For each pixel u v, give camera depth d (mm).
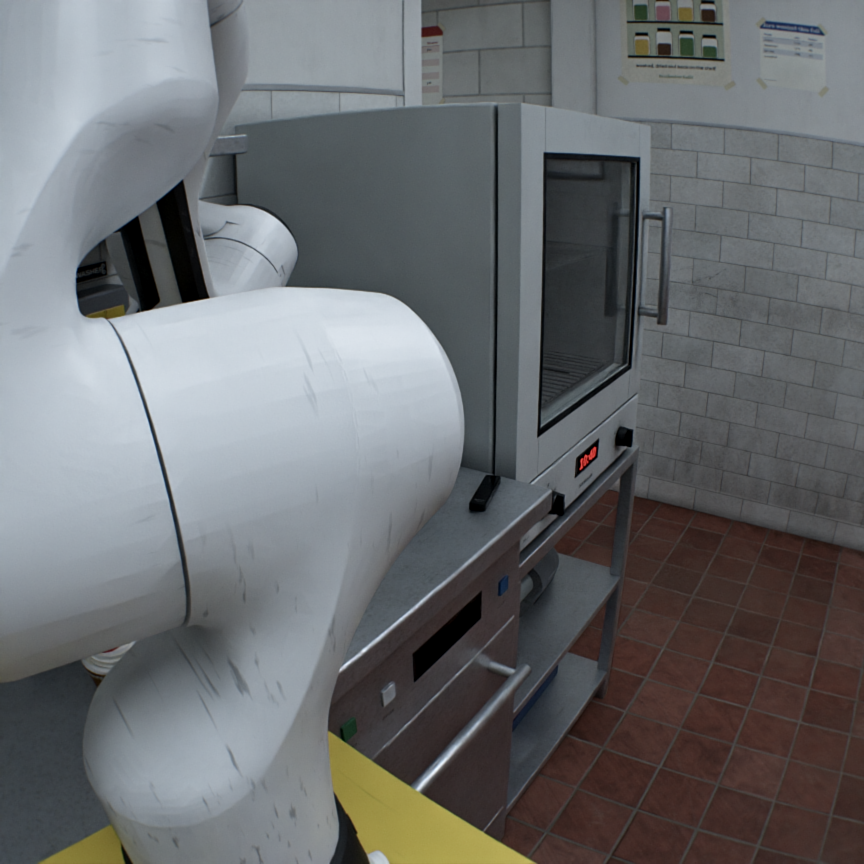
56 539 176
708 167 2363
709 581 2389
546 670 1415
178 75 197
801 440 2519
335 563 237
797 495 2595
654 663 2012
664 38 2255
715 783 1561
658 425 2830
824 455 2484
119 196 208
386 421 237
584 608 1608
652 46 2292
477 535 920
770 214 2303
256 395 213
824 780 1509
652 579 2421
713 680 1920
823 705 1766
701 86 2260
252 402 211
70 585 181
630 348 1454
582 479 1357
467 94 2757
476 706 1089
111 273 1067
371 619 758
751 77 2147
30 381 174
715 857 1349
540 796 1570
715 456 2738
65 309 186
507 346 1033
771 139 2197
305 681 244
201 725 248
